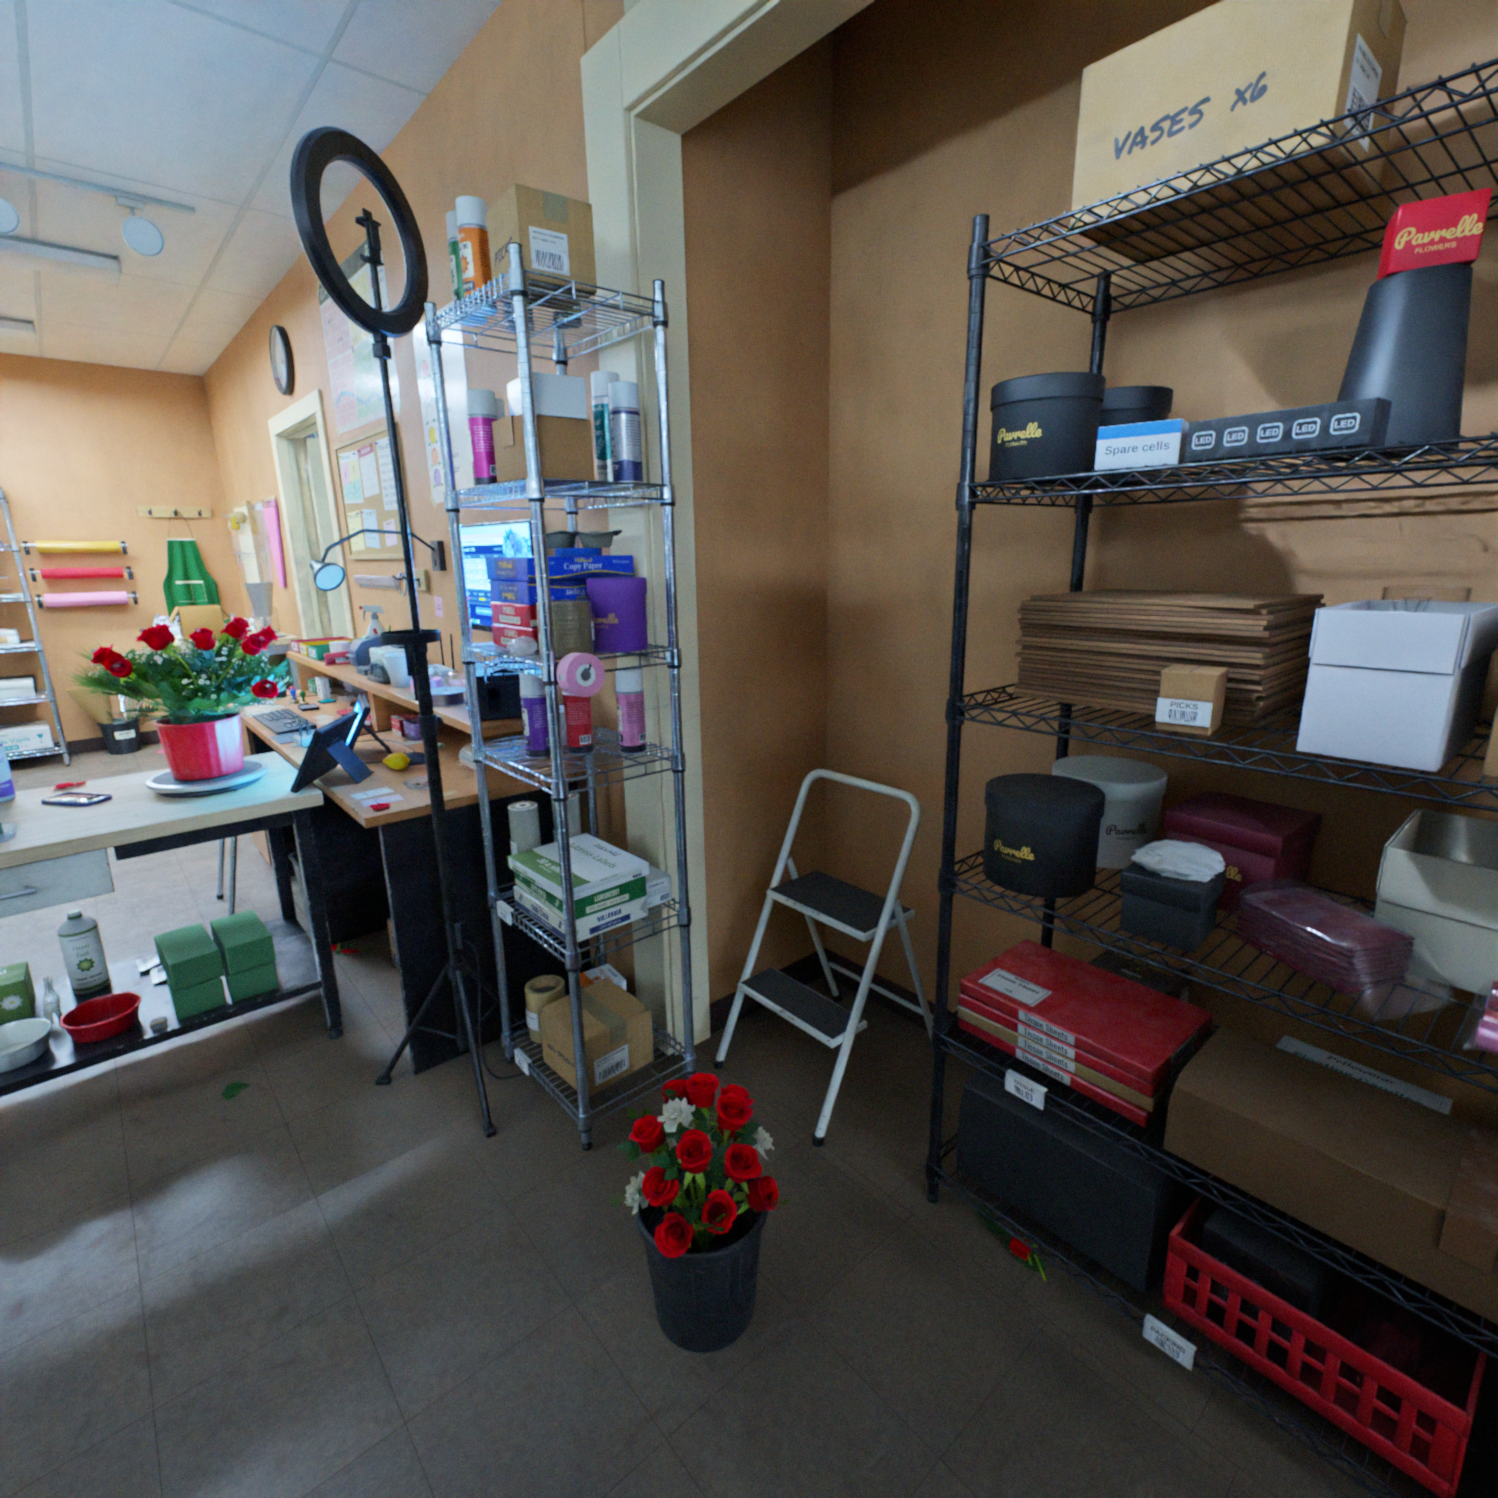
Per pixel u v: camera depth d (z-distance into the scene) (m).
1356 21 0.941
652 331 1.752
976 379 1.285
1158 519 1.570
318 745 2.090
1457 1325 1.287
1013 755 1.908
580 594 1.781
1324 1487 1.184
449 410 2.597
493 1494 1.187
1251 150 0.958
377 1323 1.449
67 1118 1.999
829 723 2.368
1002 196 1.700
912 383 1.947
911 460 1.987
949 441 1.895
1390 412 1.002
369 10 1.966
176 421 5.783
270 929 2.544
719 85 1.537
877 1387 1.322
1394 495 1.295
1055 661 1.379
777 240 1.949
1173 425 1.096
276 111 2.401
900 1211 1.664
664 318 1.592
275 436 4.446
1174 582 1.567
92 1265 1.585
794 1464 1.216
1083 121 1.156
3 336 4.536
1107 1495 1.174
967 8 1.692
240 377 4.886
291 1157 1.848
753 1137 1.388
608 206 1.725
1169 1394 1.308
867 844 2.334
